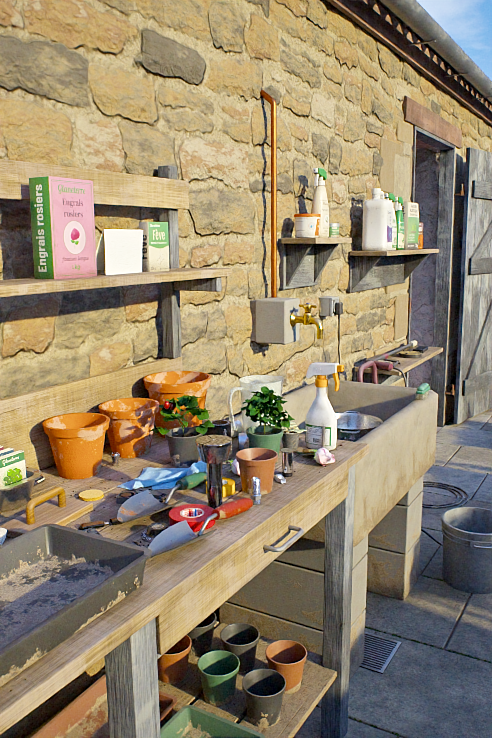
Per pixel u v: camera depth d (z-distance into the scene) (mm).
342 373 3251
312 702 1698
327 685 1772
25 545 1081
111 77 1706
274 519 1305
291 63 2539
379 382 3340
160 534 1148
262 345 2534
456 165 4811
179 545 1104
